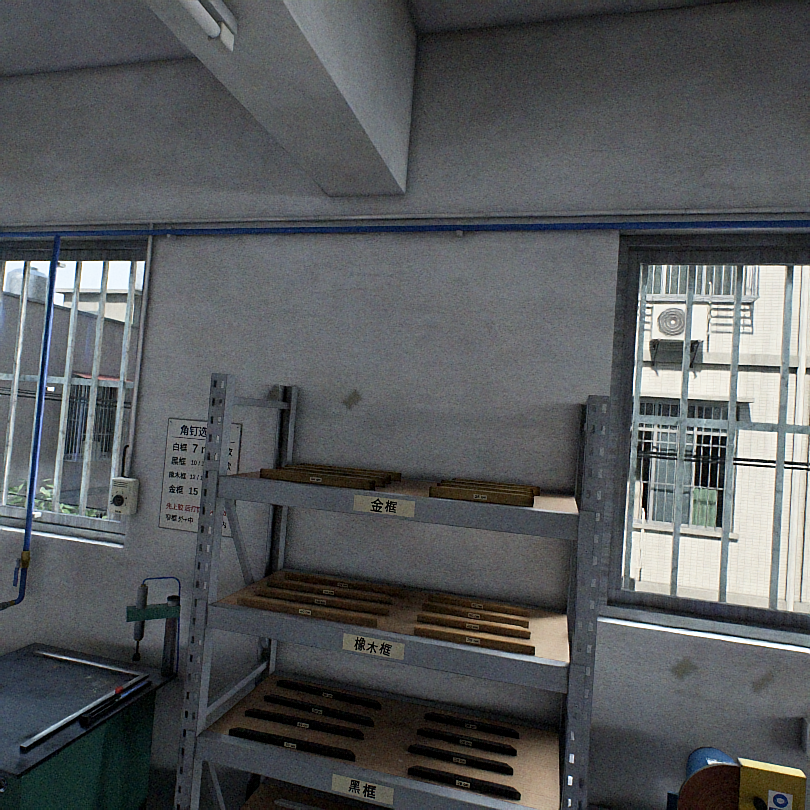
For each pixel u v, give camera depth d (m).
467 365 1.880
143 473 2.167
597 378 1.775
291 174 2.081
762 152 1.694
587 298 1.796
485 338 1.870
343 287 2.005
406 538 1.898
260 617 1.516
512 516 1.367
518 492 1.498
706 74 1.745
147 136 2.250
